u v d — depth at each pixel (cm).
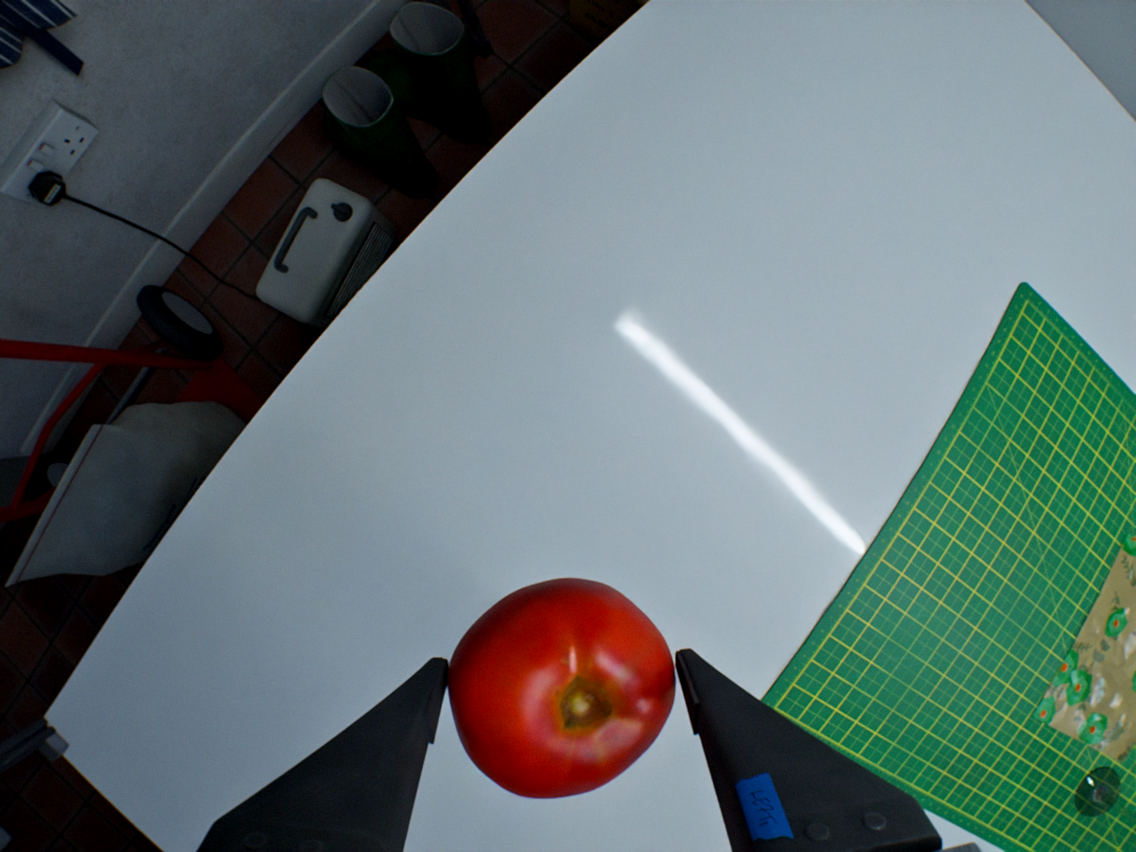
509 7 123.0
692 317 51.1
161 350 113.5
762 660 51.9
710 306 51.1
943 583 51.6
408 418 51.1
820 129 50.8
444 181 123.8
